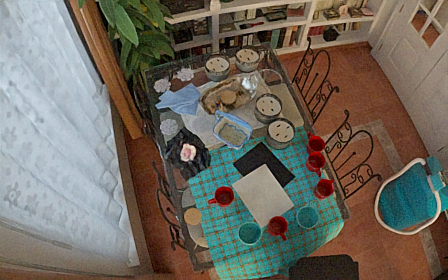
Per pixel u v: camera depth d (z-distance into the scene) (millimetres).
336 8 2664
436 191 1552
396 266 2087
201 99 1767
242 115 1798
